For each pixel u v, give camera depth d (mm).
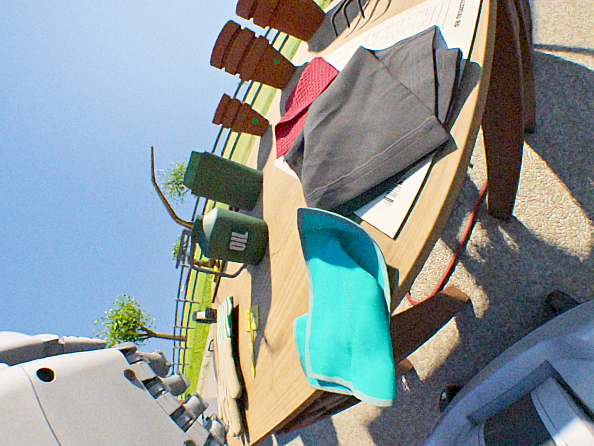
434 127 84
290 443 897
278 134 309
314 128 160
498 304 387
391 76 113
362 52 129
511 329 323
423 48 86
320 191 142
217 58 375
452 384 406
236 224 253
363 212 128
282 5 339
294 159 212
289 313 177
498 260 427
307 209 111
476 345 401
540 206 325
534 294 295
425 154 91
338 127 144
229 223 247
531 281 314
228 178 342
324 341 112
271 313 208
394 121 108
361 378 78
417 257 88
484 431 122
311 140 158
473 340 416
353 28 214
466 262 528
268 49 395
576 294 181
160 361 84
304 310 158
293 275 189
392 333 301
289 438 927
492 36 58
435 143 85
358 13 212
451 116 81
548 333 143
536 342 154
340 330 105
